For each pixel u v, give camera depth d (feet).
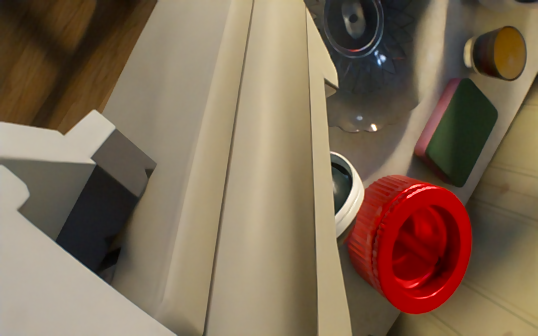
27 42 3.629
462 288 1.622
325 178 0.520
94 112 0.267
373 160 1.640
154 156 0.311
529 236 1.486
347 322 0.430
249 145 0.358
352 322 1.690
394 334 1.783
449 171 1.615
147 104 0.382
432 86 1.673
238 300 0.267
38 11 3.624
